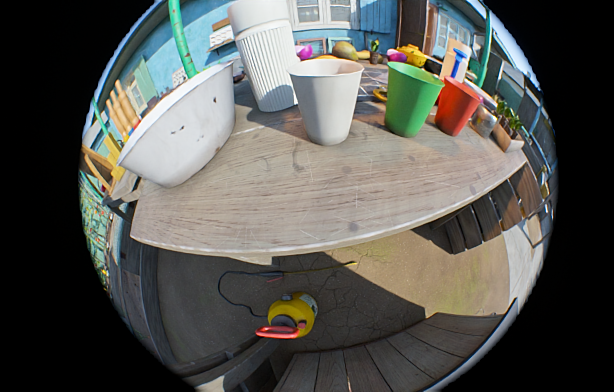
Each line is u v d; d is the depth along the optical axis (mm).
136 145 58
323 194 126
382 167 137
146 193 143
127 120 150
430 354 134
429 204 111
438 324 296
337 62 123
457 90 108
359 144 156
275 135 175
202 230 110
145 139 64
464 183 118
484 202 414
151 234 102
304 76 91
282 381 152
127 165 61
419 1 590
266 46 126
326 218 114
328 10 1264
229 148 171
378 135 164
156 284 504
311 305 483
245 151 164
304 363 293
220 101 132
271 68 152
